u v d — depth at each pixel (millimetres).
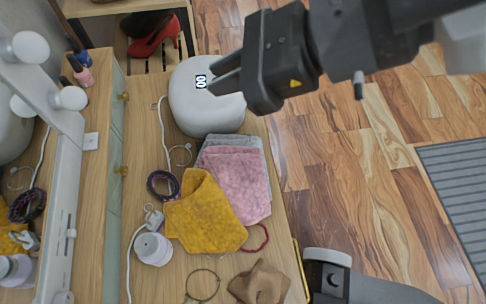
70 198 516
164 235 621
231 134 690
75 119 577
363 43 227
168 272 588
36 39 391
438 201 1443
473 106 1702
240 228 588
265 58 278
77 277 484
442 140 1599
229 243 588
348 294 1091
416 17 188
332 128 1633
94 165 576
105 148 593
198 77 693
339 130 1627
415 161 1541
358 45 229
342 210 1421
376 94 1741
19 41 382
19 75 423
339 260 1131
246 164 603
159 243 528
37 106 457
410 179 1495
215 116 657
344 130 1628
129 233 623
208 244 588
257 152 615
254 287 525
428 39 227
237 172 602
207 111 656
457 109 1693
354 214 1413
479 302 1242
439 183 1482
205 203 569
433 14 185
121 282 580
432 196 1454
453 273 1294
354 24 223
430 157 1549
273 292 532
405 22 192
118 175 654
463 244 1347
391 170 1518
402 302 1090
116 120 692
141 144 721
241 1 2120
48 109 486
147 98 784
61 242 470
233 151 633
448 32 207
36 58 397
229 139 680
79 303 467
